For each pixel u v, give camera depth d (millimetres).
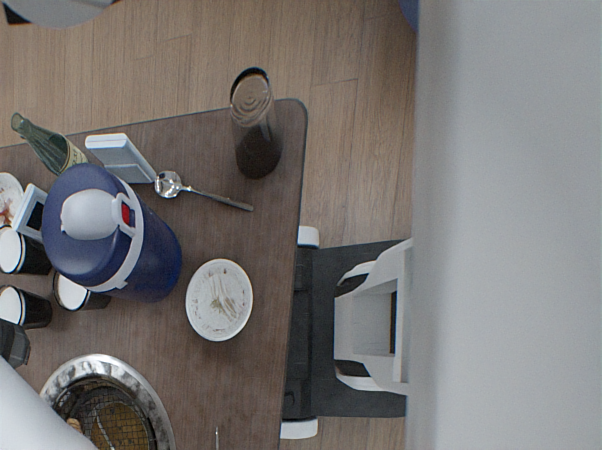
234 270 612
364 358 513
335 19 1126
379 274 457
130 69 1400
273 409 642
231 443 678
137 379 736
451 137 52
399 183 1110
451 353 54
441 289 56
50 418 253
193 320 645
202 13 1277
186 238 669
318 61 1157
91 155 725
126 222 437
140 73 1387
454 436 54
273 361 633
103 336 758
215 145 631
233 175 625
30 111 1595
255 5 1209
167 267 609
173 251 625
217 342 668
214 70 1283
